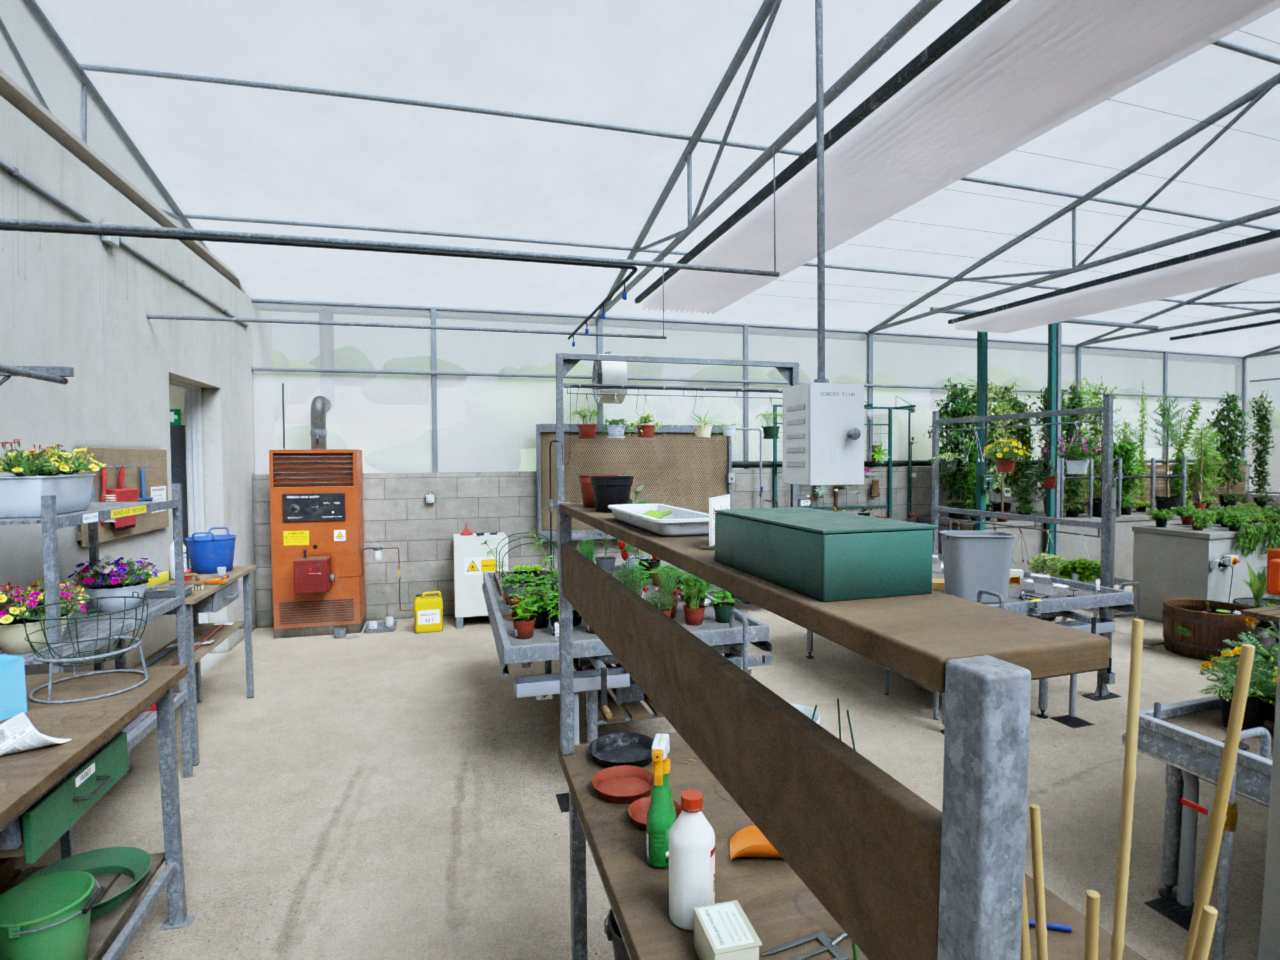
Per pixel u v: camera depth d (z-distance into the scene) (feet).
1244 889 7.242
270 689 14.225
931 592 1.675
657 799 3.825
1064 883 7.500
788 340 24.395
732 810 4.420
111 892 6.204
